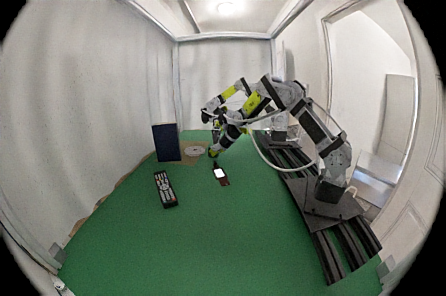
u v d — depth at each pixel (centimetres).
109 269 12.7
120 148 46.1
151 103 72.6
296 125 169.9
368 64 82.2
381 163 70.1
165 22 155.7
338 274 8.0
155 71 70.2
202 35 81.7
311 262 14.6
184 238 24.6
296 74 164.1
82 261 10.9
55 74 14.7
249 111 41.7
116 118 43.4
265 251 20.3
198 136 94.0
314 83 123.0
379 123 105.1
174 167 55.2
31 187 8.4
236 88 63.9
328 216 20.5
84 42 20.4
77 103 24.5
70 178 21.2
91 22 19.4
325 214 21.3
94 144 31.8
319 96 117.3
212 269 17.5
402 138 58.5
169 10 152.7
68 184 20.3
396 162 68.8
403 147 56.0
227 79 96.9
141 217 29.2
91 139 30.5
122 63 41.9
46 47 8.3
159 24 54.3
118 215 28.2
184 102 105.0
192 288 13.4
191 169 53.6
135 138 57.2
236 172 50.6
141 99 60.5
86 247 15.0
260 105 40.0
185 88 101.3
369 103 101.1
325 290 7.0
